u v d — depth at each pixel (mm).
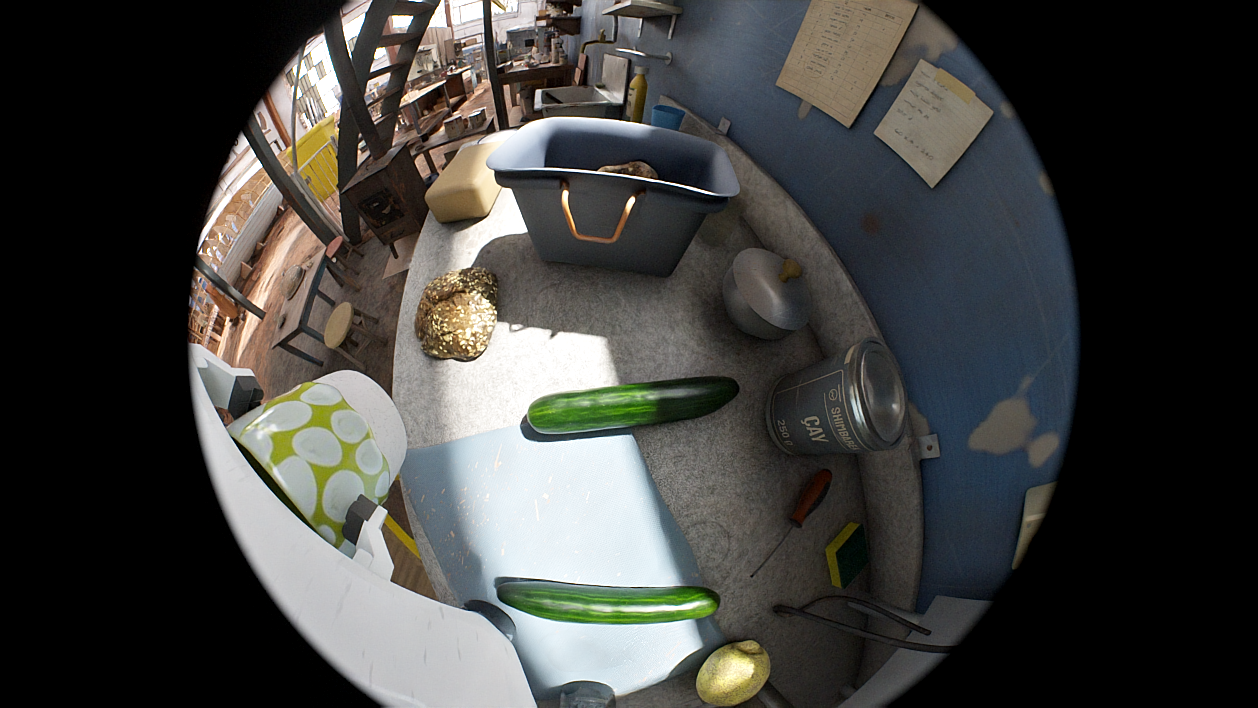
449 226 283
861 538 156
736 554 172
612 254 251
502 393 209
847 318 227
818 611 130
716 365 249
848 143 155
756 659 78
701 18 199
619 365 236
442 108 2341
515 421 202
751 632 126
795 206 259
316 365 785
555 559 155
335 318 681
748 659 80
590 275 273
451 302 198
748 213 347
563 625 123
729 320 274
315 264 609
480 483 172
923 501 118
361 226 1292
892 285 171
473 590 122
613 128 194
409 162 857
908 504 129
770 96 214
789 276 198
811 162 217
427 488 157
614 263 265
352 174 714
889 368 143
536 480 183
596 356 237
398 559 175
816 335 281
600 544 167
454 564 130
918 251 129
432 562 125
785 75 166
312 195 548
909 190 114
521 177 148
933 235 106
